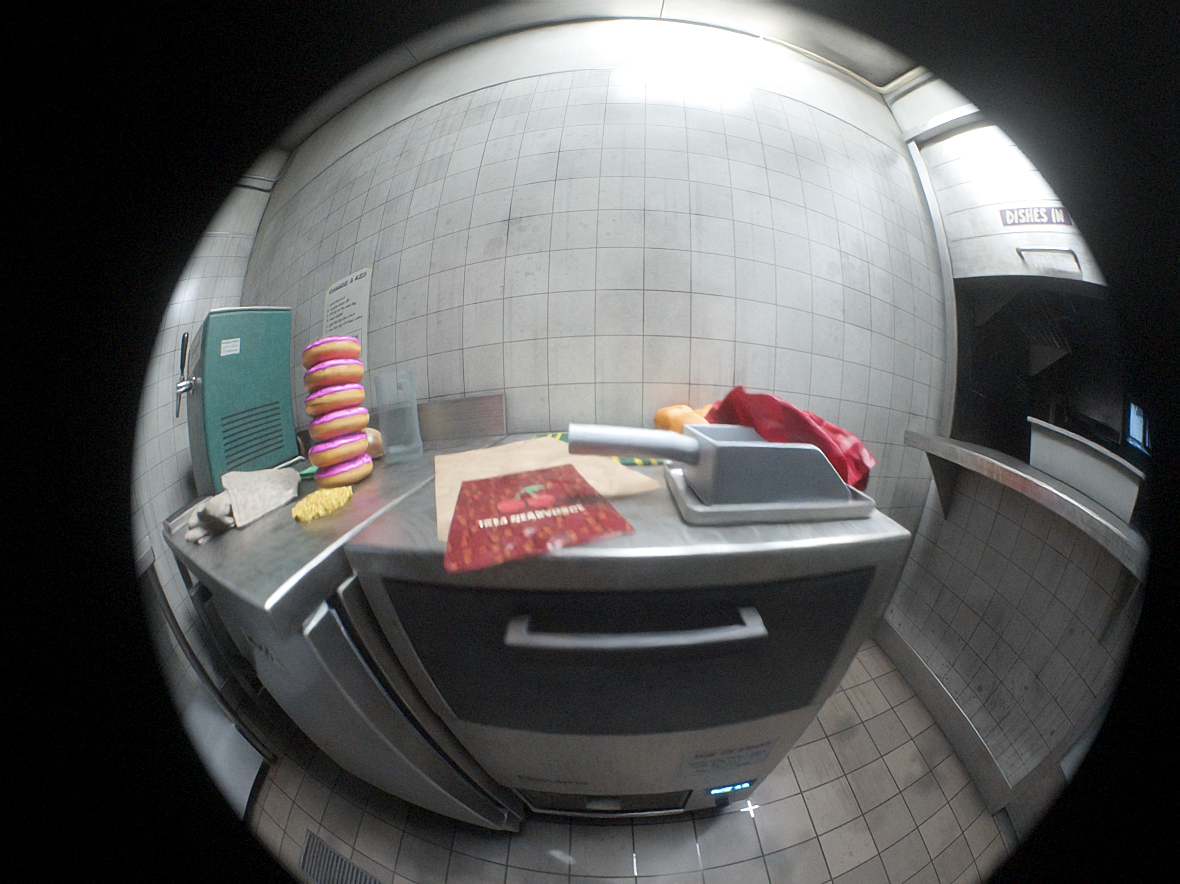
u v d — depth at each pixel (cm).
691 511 22.7
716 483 23.5
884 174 38.7
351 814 25.6
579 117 35.6
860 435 69.9
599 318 57.5
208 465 19.1
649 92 32.1
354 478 31.8
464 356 57.5
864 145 34.4
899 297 55.7
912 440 62.0
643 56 23.0
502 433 62.4
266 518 20.2
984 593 50.8
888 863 19.6
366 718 16.6
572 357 60.1
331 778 32.1
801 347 61.5
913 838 22.6
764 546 20.2
